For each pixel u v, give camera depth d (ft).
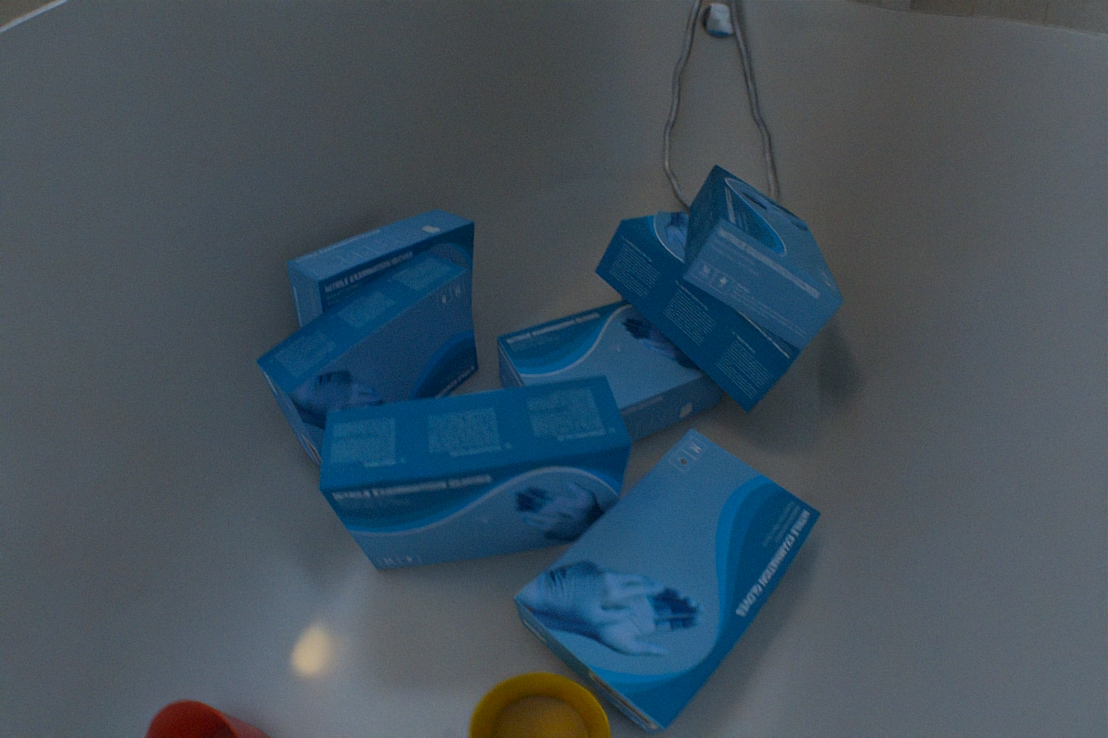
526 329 1.400
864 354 1.278
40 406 0.590
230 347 1.113
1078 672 0.212
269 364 0.985
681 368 1.304
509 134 2.157
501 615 0.981
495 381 1.499
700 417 1.414
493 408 0.917
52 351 0.611
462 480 0.831
